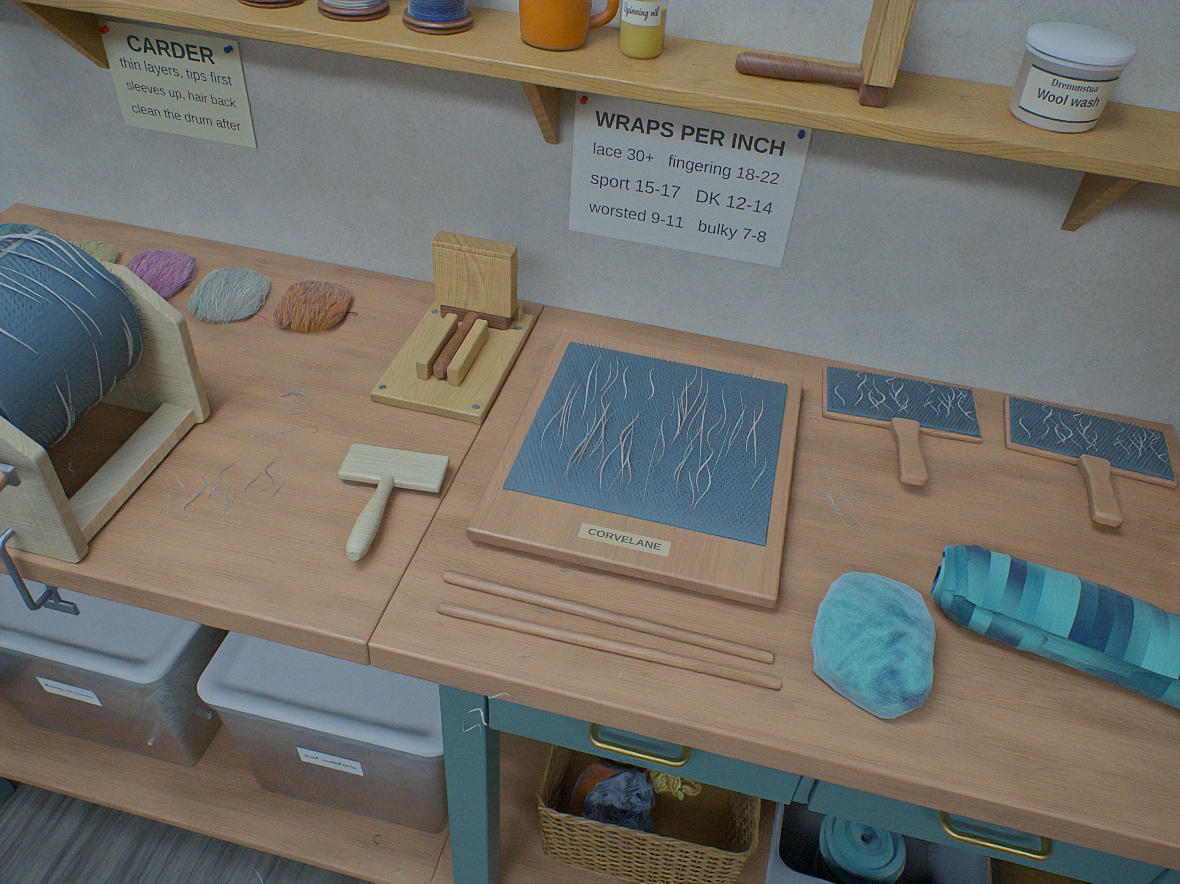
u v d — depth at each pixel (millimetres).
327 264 1436
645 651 920
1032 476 1175
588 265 1338
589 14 1030
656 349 1274
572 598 978
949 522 1102
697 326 1360
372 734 1292
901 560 1051
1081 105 933
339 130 1294
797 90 997
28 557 970
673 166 1209
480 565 1003
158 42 1270
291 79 1262
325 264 1435
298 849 1474
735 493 1067
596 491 1054
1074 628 903
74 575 965
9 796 1686
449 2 1035
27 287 926
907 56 1061
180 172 1403
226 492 1058
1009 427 1232
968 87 1040
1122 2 979
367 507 1014
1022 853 913
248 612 936
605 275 1342
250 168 1369
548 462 1084
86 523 976
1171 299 1169
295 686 1349
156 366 1092
